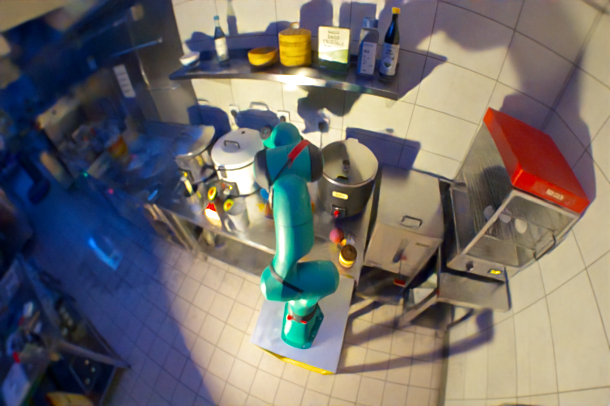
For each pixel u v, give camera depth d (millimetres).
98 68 1485
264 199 1328
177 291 1783
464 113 978
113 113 1939
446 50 813
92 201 2452
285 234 572
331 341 848
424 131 1143
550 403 411
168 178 1523
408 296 1561
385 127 1217
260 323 890
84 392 931
